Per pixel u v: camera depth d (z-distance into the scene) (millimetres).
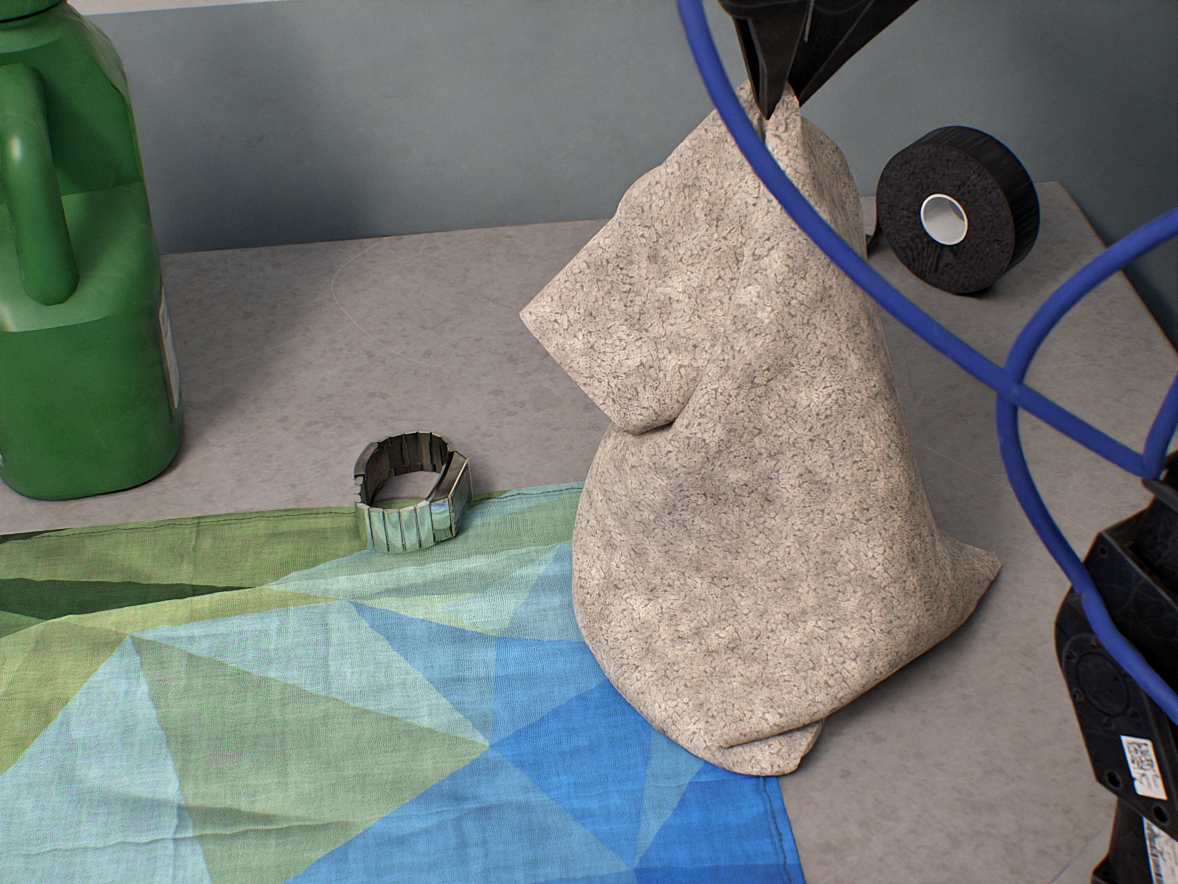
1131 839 673
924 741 786
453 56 1115
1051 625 840
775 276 740
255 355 1034
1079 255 1092
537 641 841
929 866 732
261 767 784
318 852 746
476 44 1112
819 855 738
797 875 729
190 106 1113
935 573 793
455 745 791
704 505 773
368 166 1147
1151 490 596
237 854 746
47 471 919
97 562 894
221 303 1078
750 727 767
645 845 744
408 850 745
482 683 820
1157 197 1220
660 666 796
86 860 746
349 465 951
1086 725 652
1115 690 633
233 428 980
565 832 750
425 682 822
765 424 751
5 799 773
